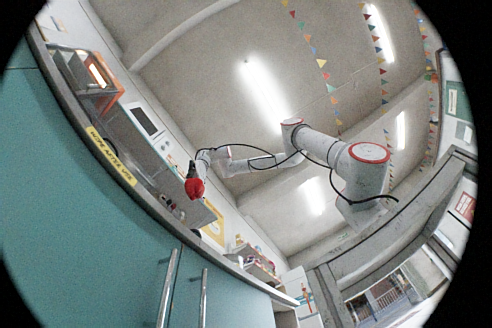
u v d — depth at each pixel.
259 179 2.837
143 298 0.180
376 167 0.263
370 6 1.269
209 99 2.180
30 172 0.109
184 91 2.100
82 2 0.931
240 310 0.356
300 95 2.186
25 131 0.110
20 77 0.096
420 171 2.803
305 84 2.104
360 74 1.966
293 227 3.520
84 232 0.161
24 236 0.074
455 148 0.121
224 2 1.383
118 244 0.206
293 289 2.238
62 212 0.141
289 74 2.038
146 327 0.146
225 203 2.396
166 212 0.338
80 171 0.200
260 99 2.210
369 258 0.159
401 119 2.297
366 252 0.169
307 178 2.529
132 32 1.572
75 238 0.143
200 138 2.444
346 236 3.484
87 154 0.227
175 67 1.925
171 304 0.216
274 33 1.744
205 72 1.995
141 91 1.749
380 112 2.119
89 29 1.032
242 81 2.081
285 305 0.687
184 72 1.972
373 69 1.891
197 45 1.801
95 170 0.232
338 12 1.468
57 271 0.094
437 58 0.343
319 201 3.194
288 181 2.533
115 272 0.171
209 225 1.630
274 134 2.468
